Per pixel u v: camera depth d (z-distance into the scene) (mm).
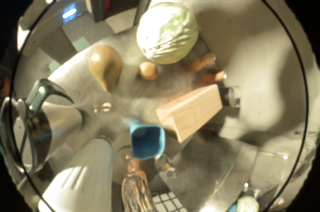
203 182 376
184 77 306
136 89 236
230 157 389
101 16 771
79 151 93
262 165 359
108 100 206
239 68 246
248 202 186
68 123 104
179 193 395
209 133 645
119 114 218
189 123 199
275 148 236
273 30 79
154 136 197
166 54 174
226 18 165
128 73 226
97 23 831
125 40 217
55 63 476
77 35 735
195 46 312
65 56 342
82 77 175
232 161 363
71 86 164
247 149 346
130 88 229
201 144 613
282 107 162
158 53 174
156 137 188
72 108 144
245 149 355
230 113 412
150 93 253
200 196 318
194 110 206
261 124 277
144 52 189
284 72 114
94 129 190
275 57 120
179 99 251
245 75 242
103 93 200
